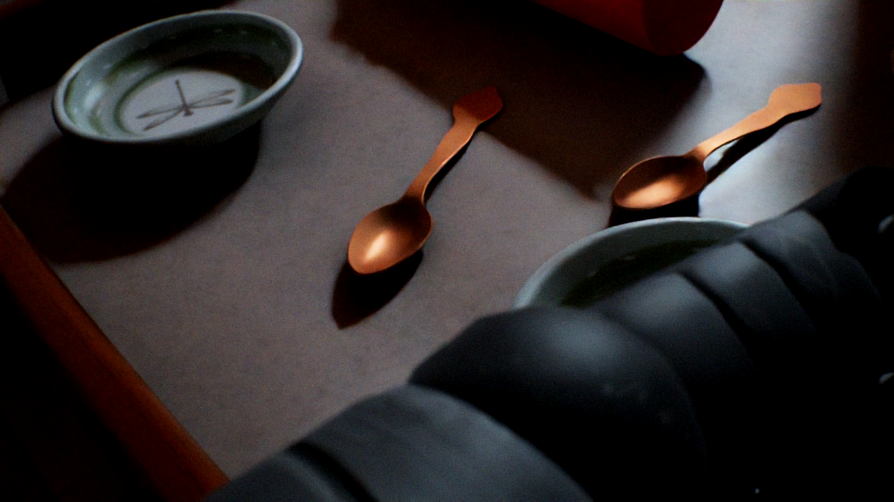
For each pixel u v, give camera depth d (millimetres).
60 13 382
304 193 313
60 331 220
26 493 1350
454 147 320
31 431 1443
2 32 367
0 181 335
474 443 51
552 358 56
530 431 54
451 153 316
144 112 345
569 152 320
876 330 68
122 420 198
